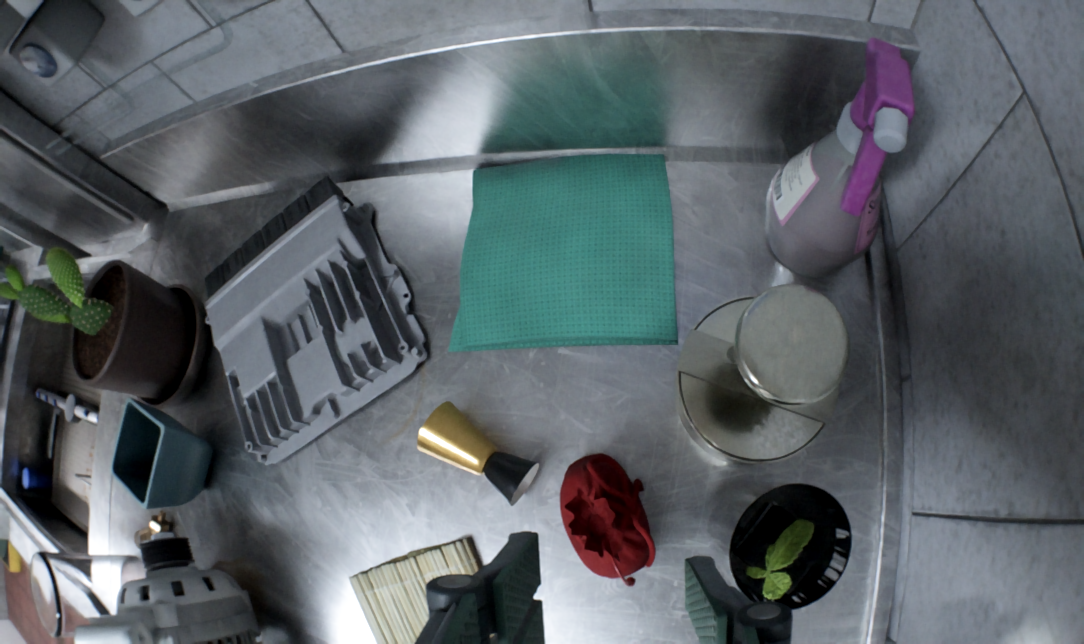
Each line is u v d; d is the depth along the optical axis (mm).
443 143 448
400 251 461
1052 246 148
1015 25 143
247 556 399
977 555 186
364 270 453
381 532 382
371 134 436
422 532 376
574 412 382
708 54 311
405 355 412
